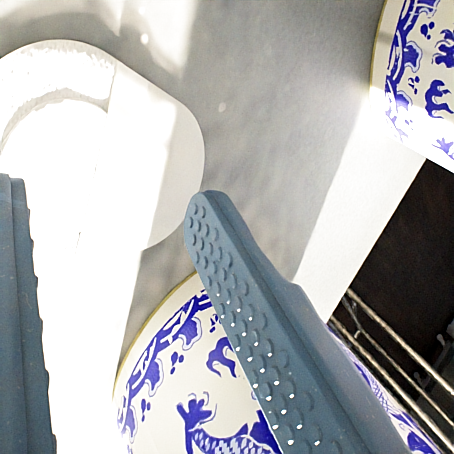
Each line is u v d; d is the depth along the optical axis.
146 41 0.110
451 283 3.979
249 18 0.128
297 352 0.078
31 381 0.053
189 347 0.137
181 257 0.151
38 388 0.053
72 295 0.127
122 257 0.133
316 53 0.153
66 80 0.099
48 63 0.095
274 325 0.084
